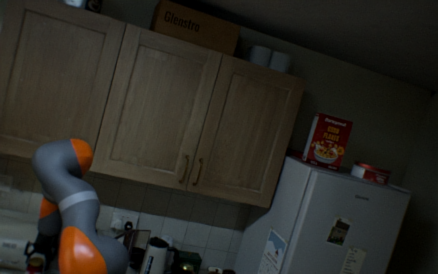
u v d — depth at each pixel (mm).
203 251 2371
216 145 1955
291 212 1882
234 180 2004
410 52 1765
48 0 1668
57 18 1688
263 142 2008
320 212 1790
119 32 1756
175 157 1914
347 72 2415
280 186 2058
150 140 1867
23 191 2069
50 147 1398
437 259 2242
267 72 1953
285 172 2042
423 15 1270
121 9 2045
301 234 1784
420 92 2564
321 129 1963
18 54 1679
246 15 1931
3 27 1643
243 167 2003
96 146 1810
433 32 1408
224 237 2390
